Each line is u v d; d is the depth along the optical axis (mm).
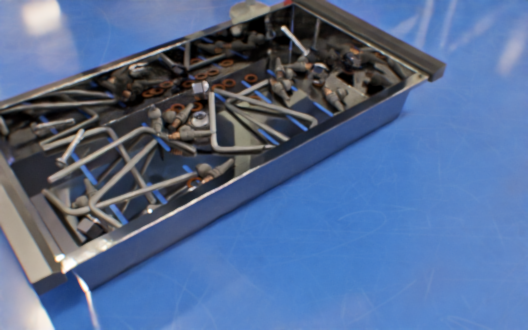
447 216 459
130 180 485
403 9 756
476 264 421
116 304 389
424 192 481
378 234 443
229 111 566
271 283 405
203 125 525
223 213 450
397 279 409
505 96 597
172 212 378
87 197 458
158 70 556
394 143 532
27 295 393
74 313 383
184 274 410
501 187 487
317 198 473
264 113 564
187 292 398
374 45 560
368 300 395
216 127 545
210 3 761
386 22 725
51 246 353
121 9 742
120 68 525
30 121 492
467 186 487
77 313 383
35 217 372
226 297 395
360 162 510
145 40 679
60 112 507
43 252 341
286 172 477
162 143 526
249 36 613
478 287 405
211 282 404
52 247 353
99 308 386
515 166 509
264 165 418
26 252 340
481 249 432
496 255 428
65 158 493
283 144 436
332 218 455
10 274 407
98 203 432
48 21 713
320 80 598
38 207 458
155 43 673
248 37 613
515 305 393
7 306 386
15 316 380
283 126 548
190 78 588
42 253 340
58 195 469
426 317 385
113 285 401
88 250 351
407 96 542
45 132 507
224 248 429
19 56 645
